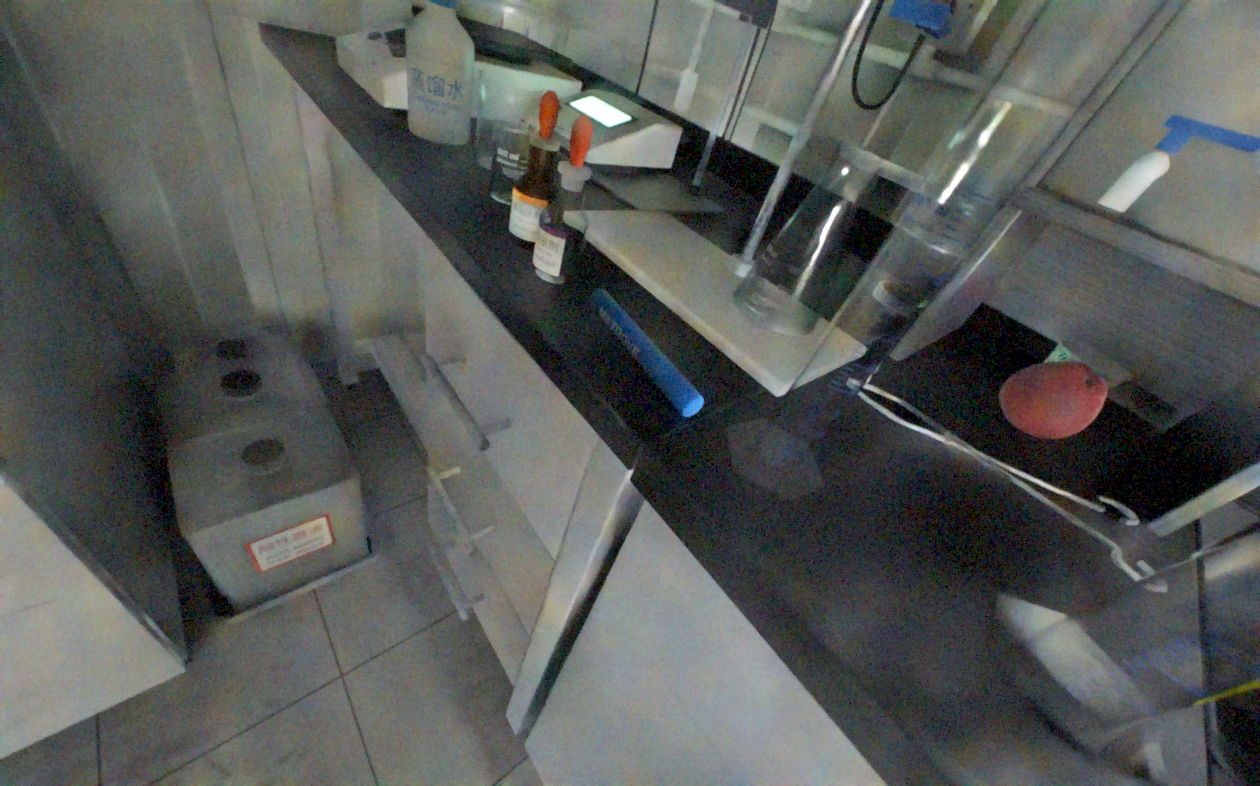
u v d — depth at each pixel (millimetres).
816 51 708
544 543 502
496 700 862
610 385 305
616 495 364
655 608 343
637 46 960
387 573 978
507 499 553
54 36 694
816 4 692
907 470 323
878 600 233
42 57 699
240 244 1004
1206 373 434
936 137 624
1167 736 219
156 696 744
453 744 798
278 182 977
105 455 660
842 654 206
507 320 364
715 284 439
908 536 273
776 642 230
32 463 457
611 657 420
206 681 774
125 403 846
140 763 686
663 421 292
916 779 189
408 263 1270
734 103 783
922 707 197
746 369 354
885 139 668
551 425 420
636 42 959
